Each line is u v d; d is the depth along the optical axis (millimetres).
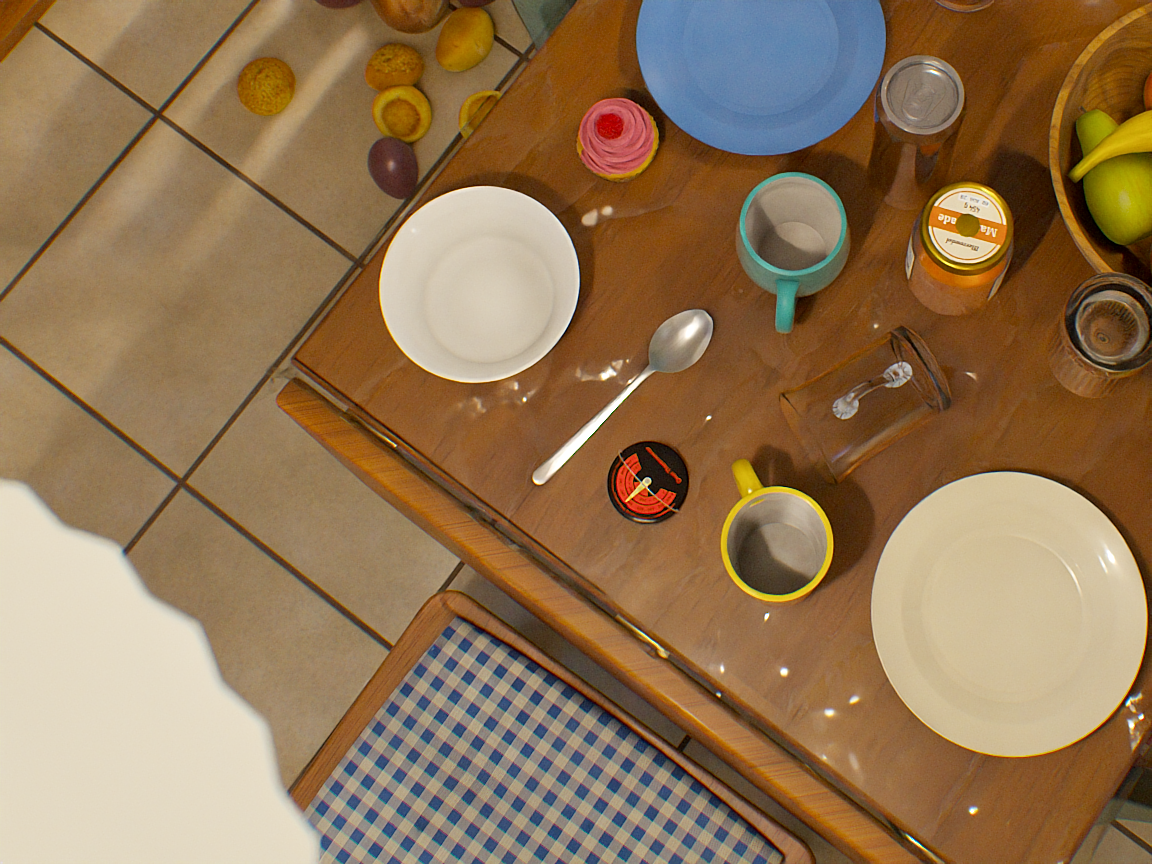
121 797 342
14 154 2242
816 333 1388
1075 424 1364
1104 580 1317
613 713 1599
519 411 1374
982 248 1281
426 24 2208
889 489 1352
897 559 1318
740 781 2012
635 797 1543
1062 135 1378
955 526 1330
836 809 1317
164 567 2091
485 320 1385
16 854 319
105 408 2146
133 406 2147
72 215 2219
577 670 2049
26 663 350
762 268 1317
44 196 2225
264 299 2183
